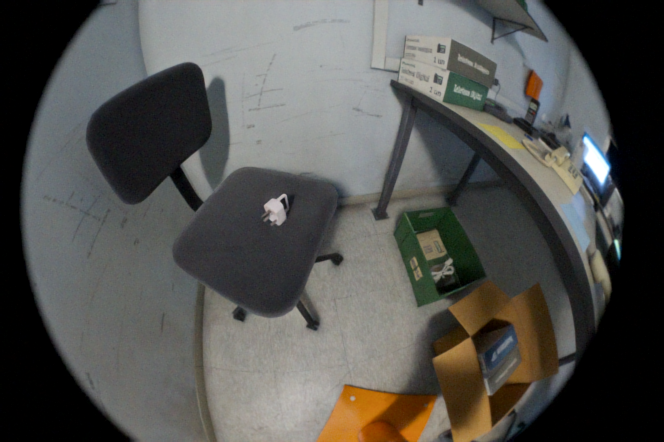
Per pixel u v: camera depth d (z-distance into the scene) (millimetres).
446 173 1058
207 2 247
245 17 343
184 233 438
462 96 363
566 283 88
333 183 981
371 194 1086
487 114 400
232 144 707
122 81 243
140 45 244
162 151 366
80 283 123
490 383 220
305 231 448
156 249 480
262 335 631
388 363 538
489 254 827
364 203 1130
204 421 257
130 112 220
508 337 317
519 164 191
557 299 422
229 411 357
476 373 267
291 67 522
